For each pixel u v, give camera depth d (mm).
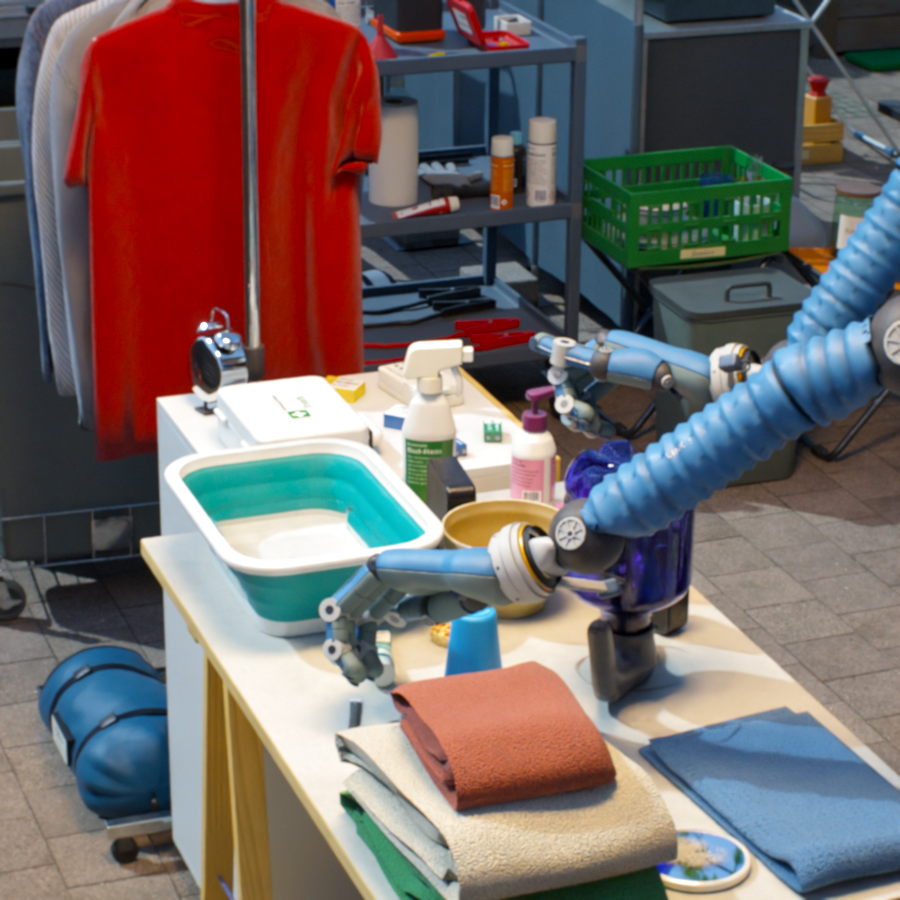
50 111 3878
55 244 4039
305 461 3367
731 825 2688
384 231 5611
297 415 3531
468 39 5718
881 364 2580
